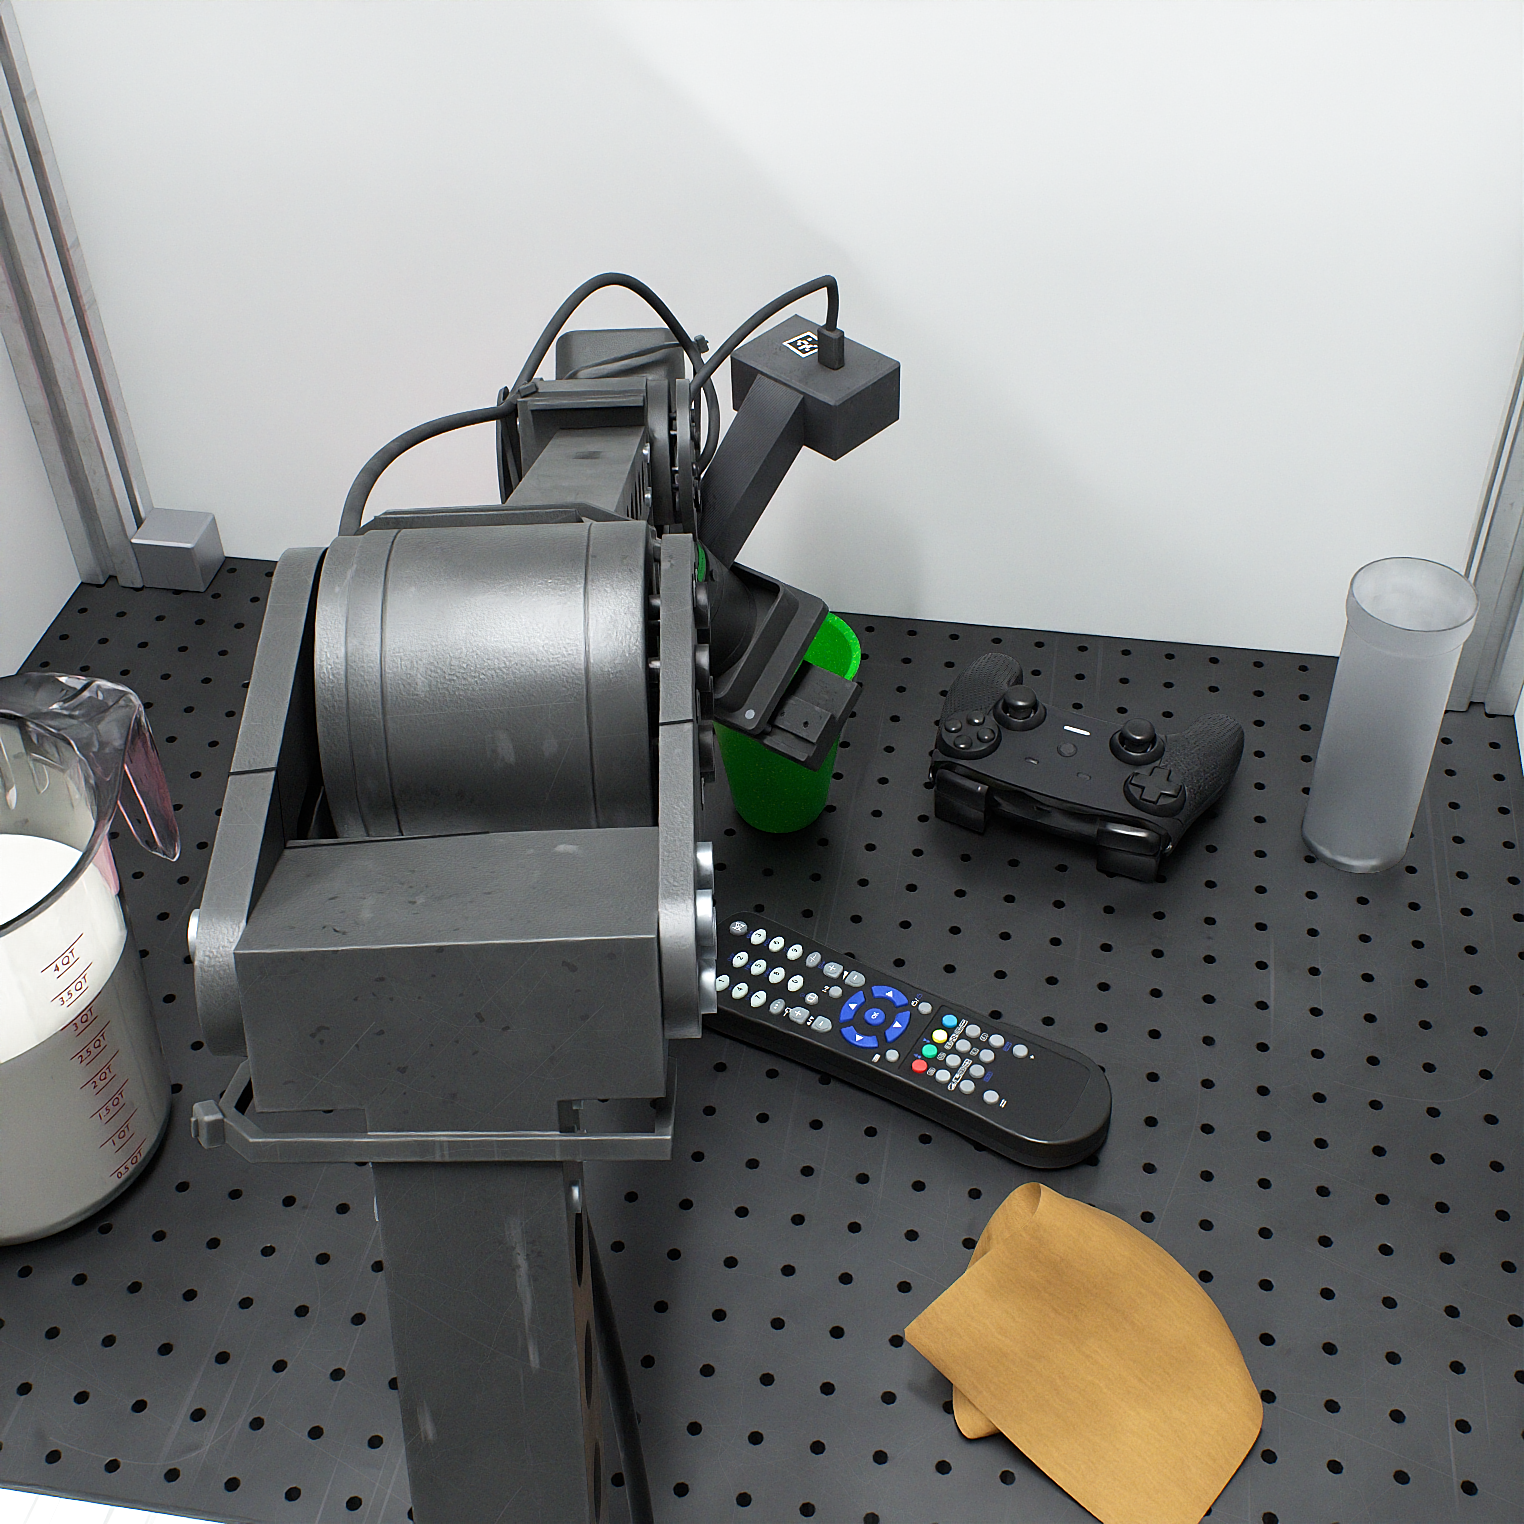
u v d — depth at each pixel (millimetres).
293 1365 826
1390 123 940
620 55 985
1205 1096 917
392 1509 779
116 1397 818
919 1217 872
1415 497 1070
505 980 323
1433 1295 838
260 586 1226
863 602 1184
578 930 323
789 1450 792
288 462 1191
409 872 346
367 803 385
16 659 1167
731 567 930
